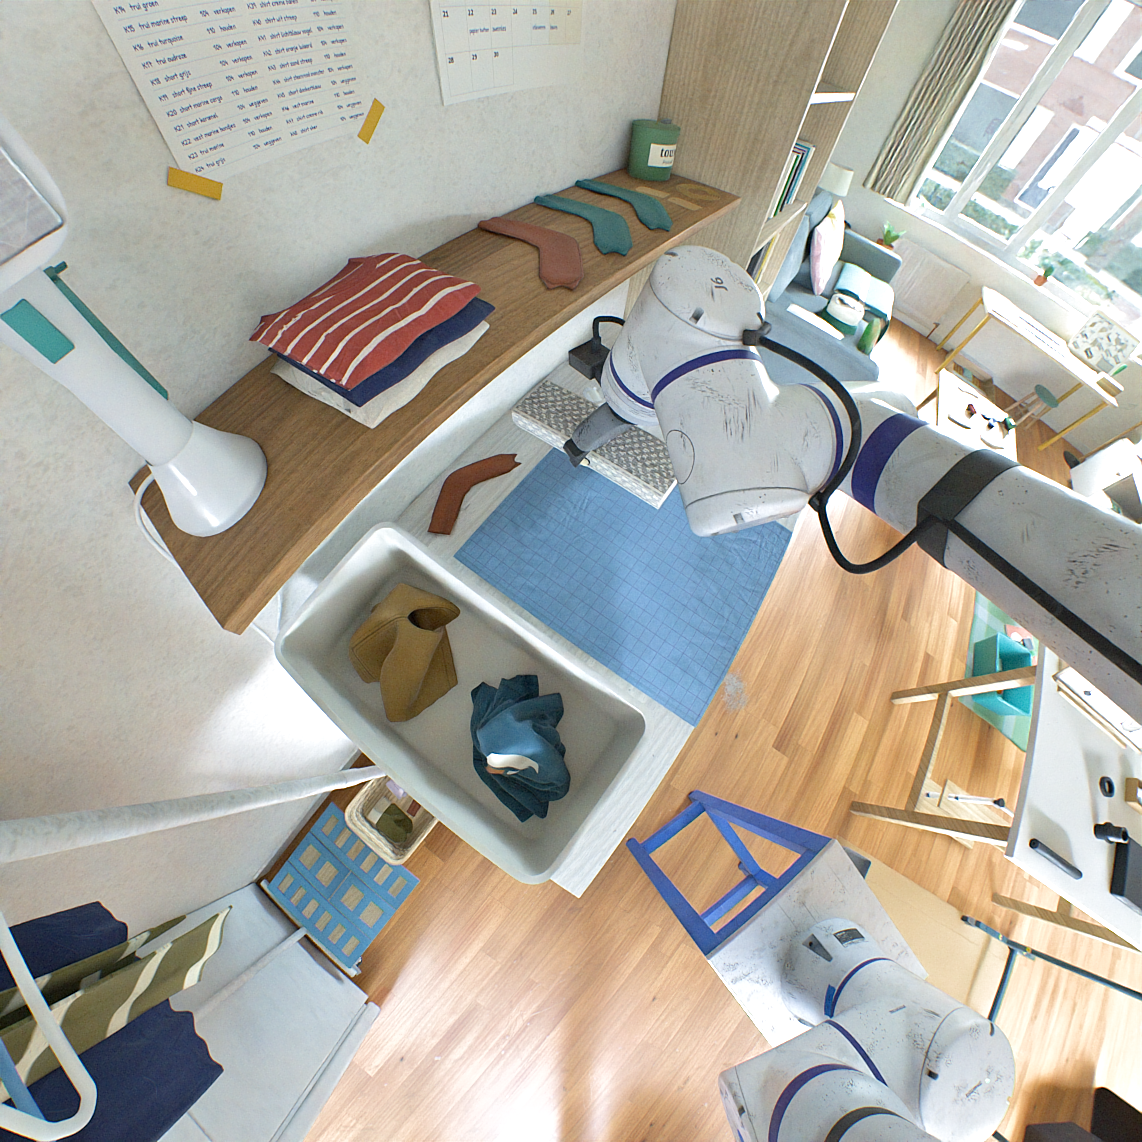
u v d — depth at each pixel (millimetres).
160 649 428
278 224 290
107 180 164
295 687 774
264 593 272
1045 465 2063
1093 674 126
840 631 1529
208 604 256
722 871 1167
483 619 692
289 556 277
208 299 281
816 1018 388
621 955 1051
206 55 158
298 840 1159
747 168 592
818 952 465
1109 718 619
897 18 1208
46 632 279
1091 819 551
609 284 437
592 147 540
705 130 573
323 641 644
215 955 712
